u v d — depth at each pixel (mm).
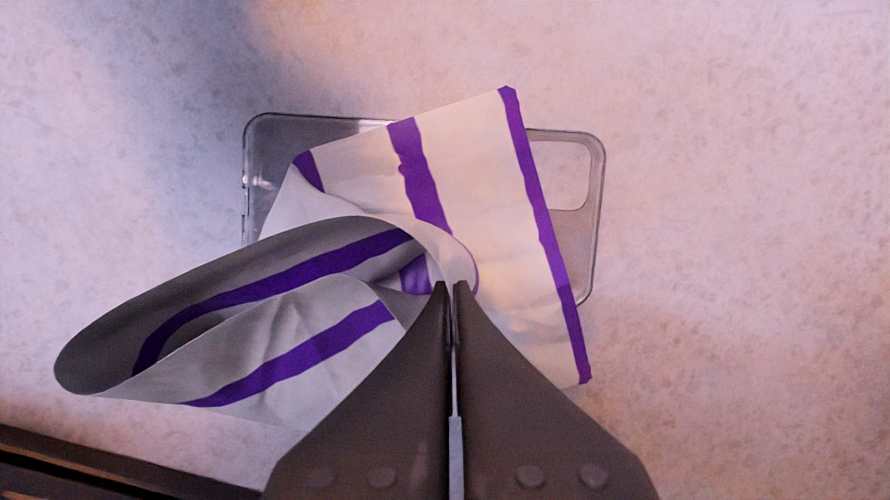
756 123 216
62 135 221
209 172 222
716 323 228
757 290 226
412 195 215
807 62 213
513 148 204
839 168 218
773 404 233
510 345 119
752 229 222
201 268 138
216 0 212
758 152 218
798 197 220
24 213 225
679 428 235
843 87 214
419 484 78
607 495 74
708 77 214
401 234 178
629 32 212
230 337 150
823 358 230
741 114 216
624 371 232
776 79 214
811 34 211
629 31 212
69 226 226
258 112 218
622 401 234
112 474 225
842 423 234
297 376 180
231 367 161
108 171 222
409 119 206
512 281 214
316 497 76
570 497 74
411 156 211
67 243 227
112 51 216
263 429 238
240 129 219
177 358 141
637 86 215
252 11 213
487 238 214
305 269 172
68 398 237
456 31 213
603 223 223
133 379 135
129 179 223
